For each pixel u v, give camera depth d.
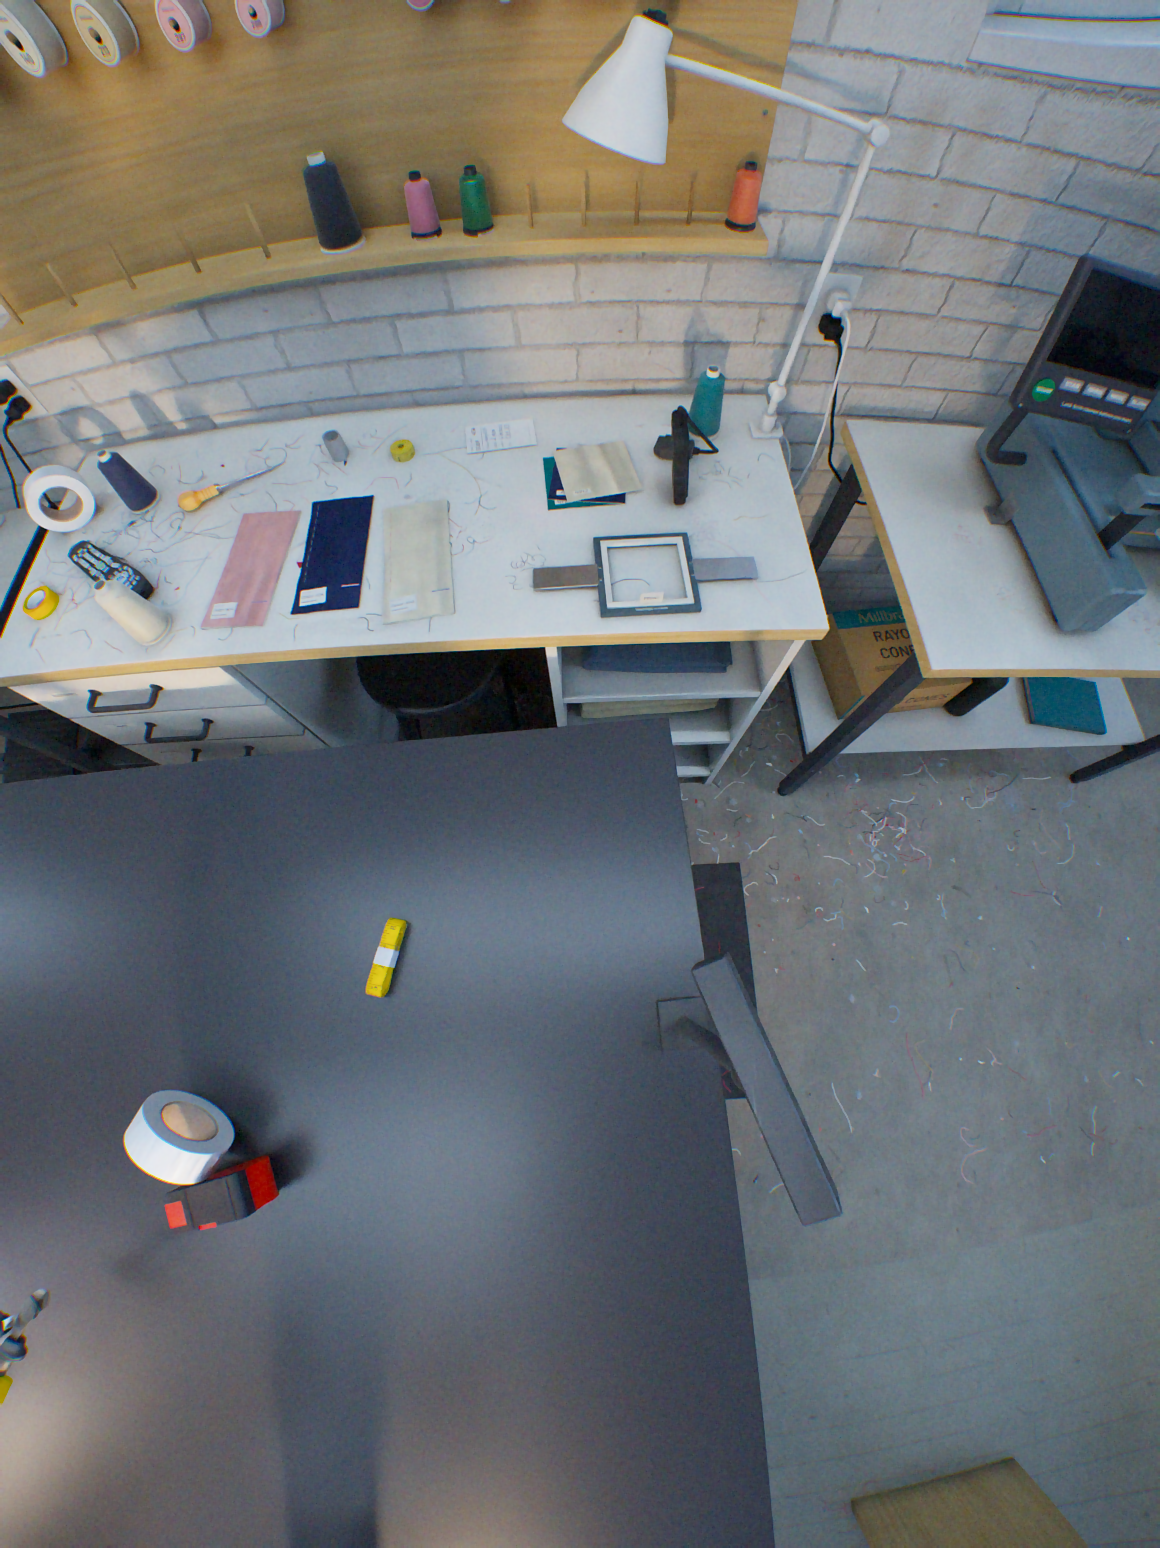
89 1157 0.567
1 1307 0.493
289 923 0.670
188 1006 0.634
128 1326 0.501
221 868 0.695
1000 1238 1.107
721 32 0.436
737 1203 0.561
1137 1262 1.058
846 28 0.443
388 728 1.485
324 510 0.827
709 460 0.860
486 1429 0.480
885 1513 0.859
